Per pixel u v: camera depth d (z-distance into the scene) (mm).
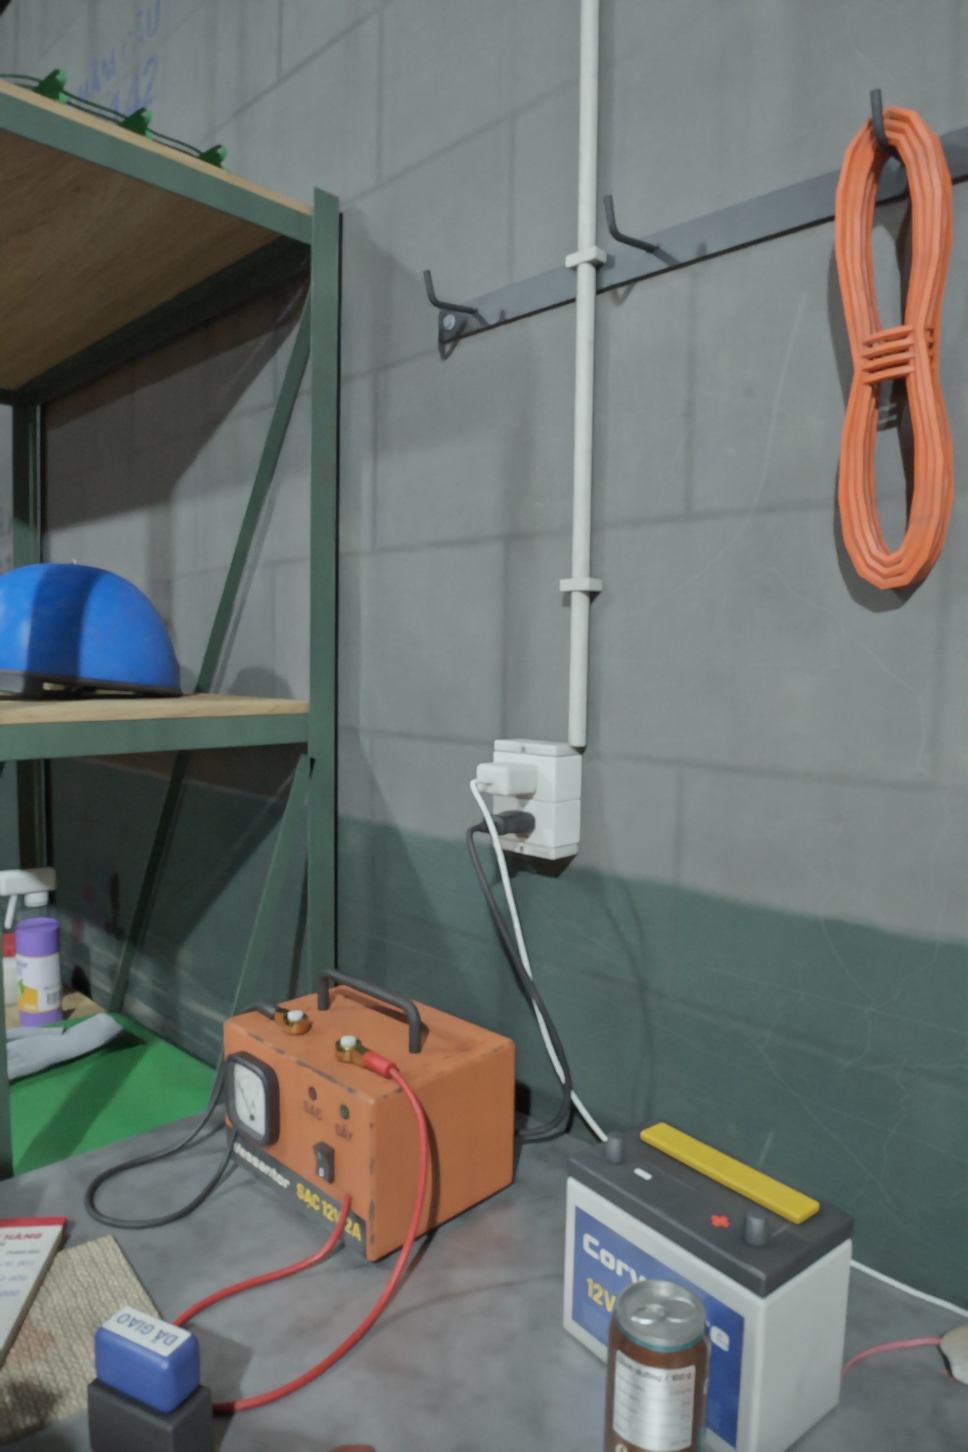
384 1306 591
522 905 880
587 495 789
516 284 844
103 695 1136
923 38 589
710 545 722
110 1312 581
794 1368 482
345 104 1016
